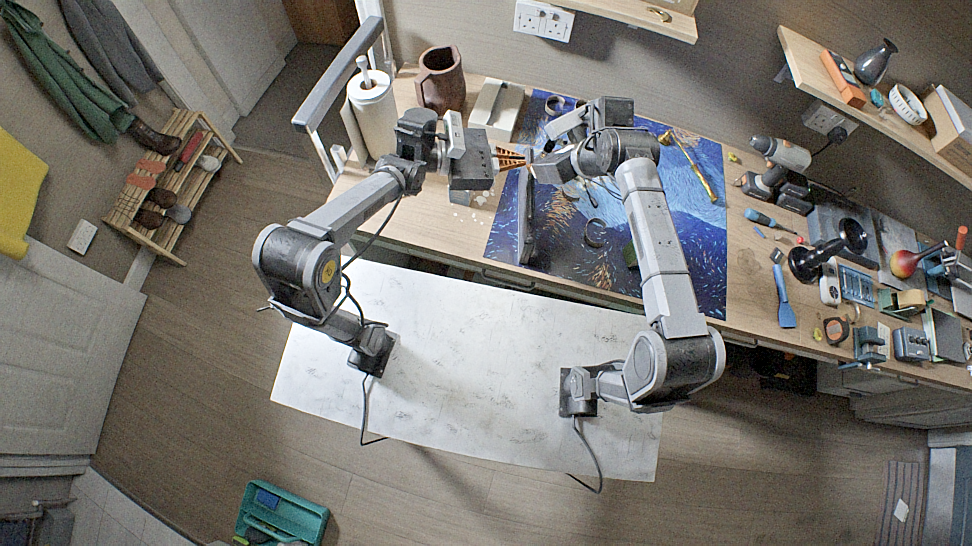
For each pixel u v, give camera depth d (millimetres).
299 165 1968
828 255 776
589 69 974
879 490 1312
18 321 894
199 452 1367
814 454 1424
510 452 688
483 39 976
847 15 552
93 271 1263
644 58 884
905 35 507
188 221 1661
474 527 1333
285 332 1613
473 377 744
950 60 479
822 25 603
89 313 1261
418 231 888
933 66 518
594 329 788
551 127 568
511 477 1418
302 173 1947
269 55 2129
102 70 1075
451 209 913
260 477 1355
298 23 2242
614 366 621
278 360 1561
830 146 878
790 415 1508
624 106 503
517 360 760
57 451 1053
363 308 790
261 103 2160
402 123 594
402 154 636
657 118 1054
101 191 1302
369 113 775
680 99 962
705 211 938
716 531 1309
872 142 791
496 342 773
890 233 941
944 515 1077
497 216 907
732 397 1551
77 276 1177
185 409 1436
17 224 807
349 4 2206
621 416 718
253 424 1442
